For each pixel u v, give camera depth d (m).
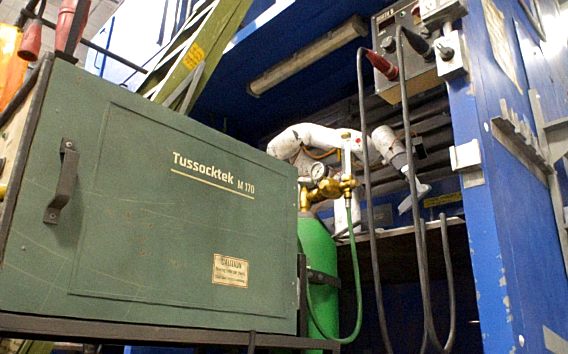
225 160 0.819
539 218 1.126
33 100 0.590
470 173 0.927
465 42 1.032
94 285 0.590
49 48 8.386
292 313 0.848
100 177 0.633
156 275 0.659
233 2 1.920
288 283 0.860
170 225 0.698
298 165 1.676
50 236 0.564
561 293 1.112
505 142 1.056
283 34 1.768
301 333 0.908
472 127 0.956
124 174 0.662
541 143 1.226
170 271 0.677
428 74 1.277
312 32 1.753
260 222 0.845
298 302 0.865
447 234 1.015
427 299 0.879
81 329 0.503
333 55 1.881
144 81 1.947
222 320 0.725
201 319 0.697
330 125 2.112
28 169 0.565
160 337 0.571
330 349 0.806
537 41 1.974
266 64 1.949
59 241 0.571
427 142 1.681
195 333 0.610
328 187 1.115
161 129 0.731
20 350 0.965
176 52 1.843
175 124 0.755
